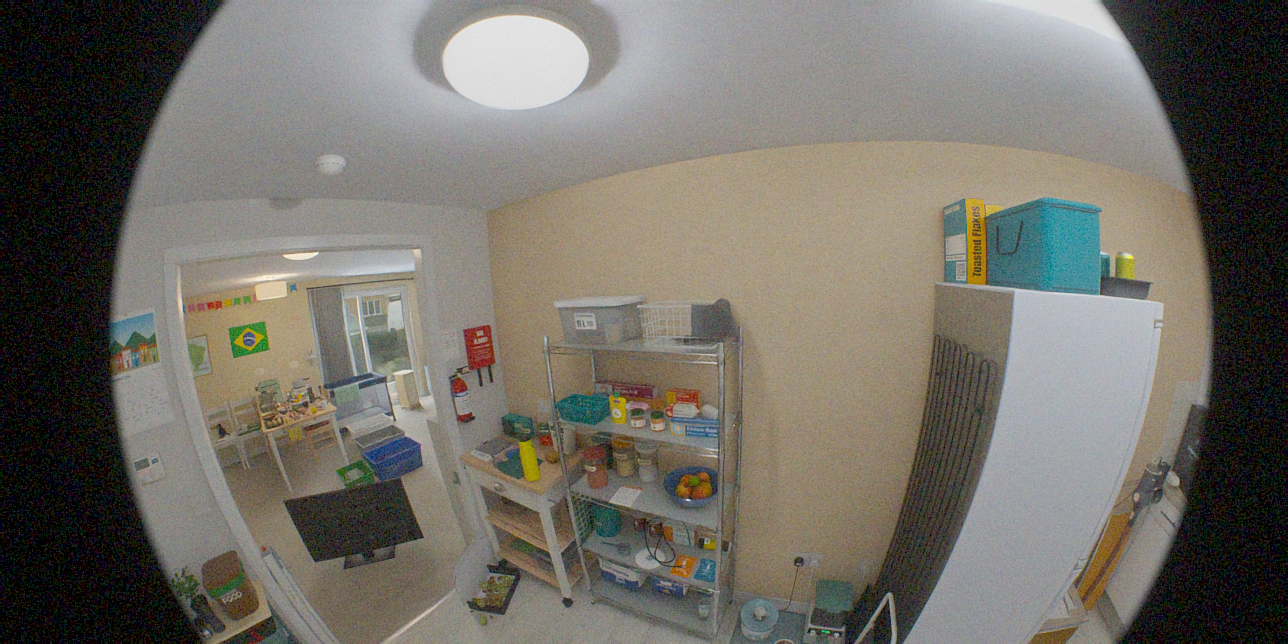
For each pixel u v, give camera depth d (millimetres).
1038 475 502
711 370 1440
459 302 1738
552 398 1389
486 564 1782
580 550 1535
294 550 1460
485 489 1878
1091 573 616
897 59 510
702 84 722
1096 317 396
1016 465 532
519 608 1543
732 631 1400
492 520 1740
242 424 2449
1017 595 518
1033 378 499
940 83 551
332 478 2559
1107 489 379
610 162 1287
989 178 832
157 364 352
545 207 1663
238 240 663
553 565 1650
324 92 417
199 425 509
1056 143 592
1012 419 532
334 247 1075
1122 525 554
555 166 1266
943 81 538
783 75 660
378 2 269
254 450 2565
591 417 1347
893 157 982
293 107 403
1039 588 480
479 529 1794
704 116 908
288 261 1932
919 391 1088
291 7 171
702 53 589
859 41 482
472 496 1768
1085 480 425
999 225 643
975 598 588
